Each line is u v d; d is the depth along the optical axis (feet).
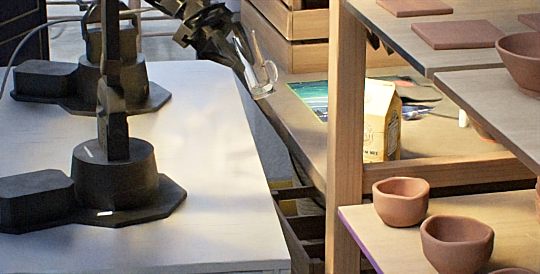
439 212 6.206
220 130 7.431
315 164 6.915
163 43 20.731
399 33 5.303
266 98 7.964
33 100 7.892
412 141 7.250
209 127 7.479
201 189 6.597
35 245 5.960
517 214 6.185
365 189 6.349
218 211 6.333
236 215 6.287
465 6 5.722
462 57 4.980
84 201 6.285
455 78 4.728
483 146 7.176
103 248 5.931
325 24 8.373
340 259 6.425
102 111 6.268
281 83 8.248
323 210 10.195
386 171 6.341
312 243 9.879
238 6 9.897
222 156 7.039
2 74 8.439
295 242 8.769
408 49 5.083
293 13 8.291
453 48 5.078
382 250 5.804
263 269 5.834
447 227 5.669
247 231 6.110
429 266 5.650
